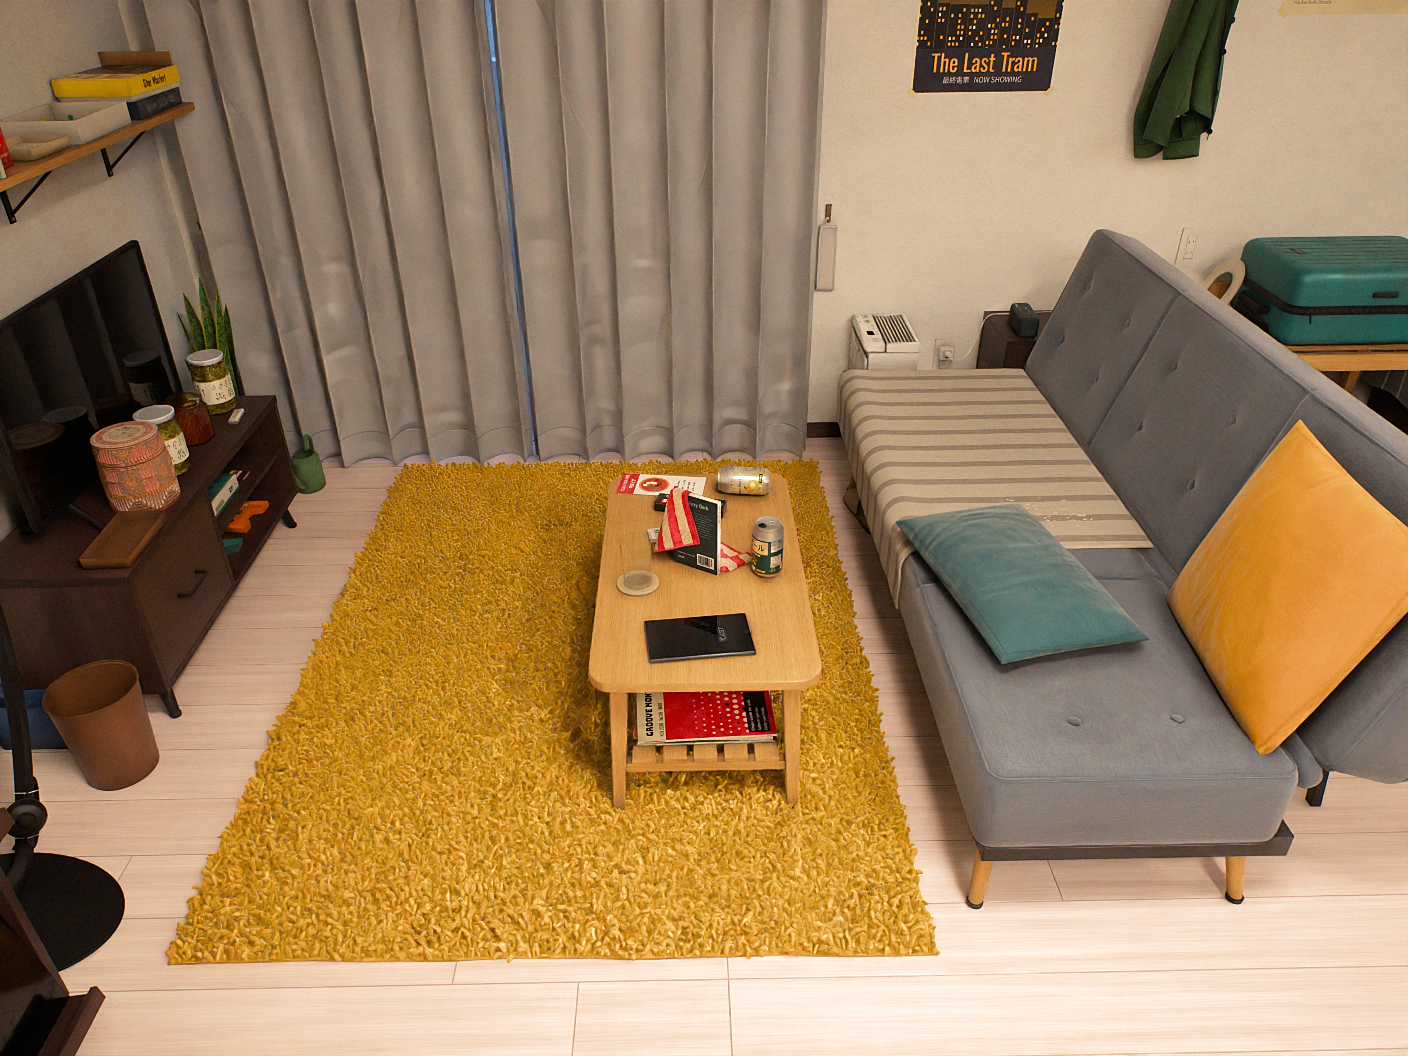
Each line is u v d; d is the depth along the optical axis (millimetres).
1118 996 1730
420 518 3089
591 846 1995
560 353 3258
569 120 2855
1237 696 1716
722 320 3182
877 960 1794
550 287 3144
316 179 2961
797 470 3301
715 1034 1680
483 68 2778
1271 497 1747
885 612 2673
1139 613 2006
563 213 3004
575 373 3269
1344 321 2854
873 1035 1675
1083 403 2666
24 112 2375
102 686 2195
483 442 3363
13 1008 1605
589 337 3216
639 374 3281
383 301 3158
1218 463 2081
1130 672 1857
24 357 2109
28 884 1945
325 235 3043
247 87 2840
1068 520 2300
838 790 2112
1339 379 3471
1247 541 1765
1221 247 3225
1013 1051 1649
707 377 3293
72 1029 1646
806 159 2934
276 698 2407
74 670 2151
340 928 1832
